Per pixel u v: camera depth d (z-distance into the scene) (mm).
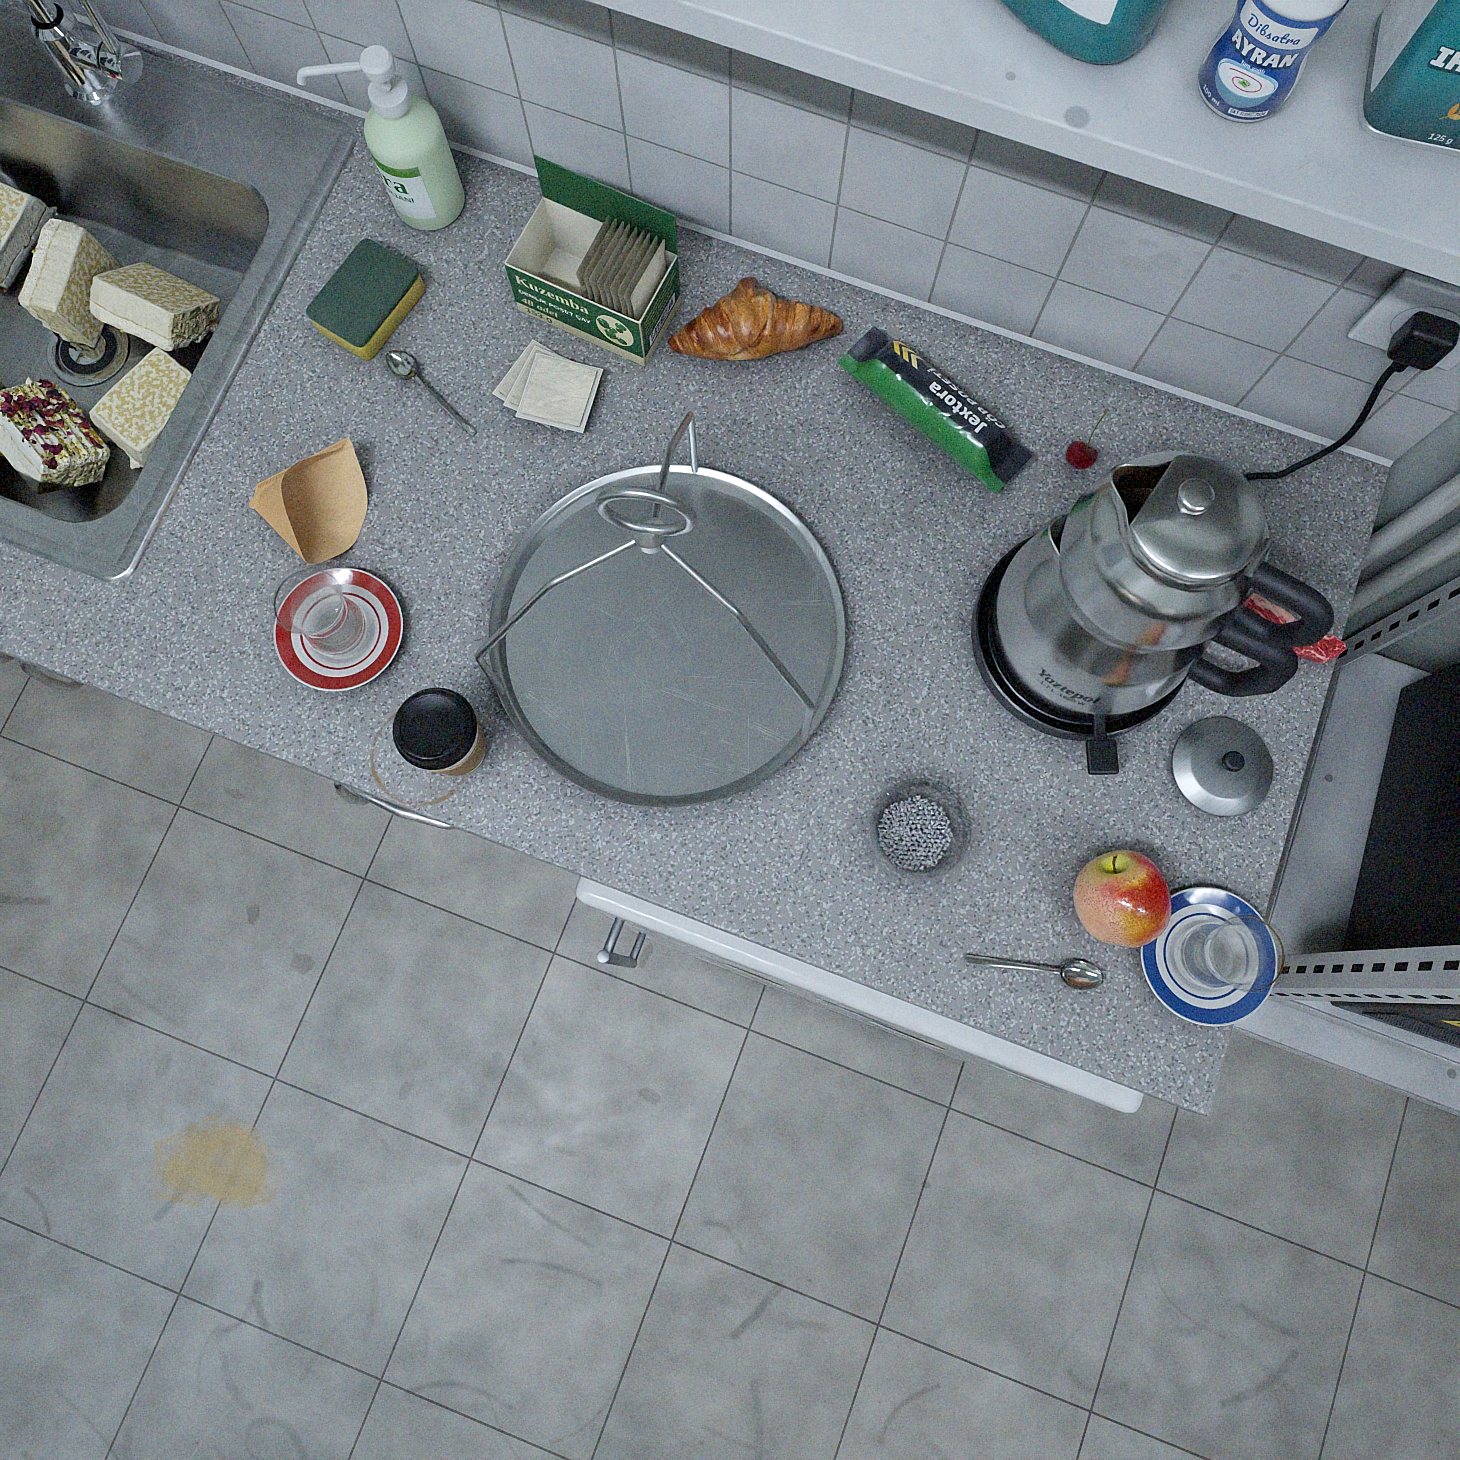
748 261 1142
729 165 1045
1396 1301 1786
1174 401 1111
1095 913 949
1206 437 1104
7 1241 1798
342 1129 1835
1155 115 612
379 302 1096
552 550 1073
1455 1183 1822
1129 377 1116
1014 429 1105
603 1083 1850
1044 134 620
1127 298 1017
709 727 1039
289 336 1123
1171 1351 1770
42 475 1205
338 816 1940
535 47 993
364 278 1101
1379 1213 1813
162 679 1051
